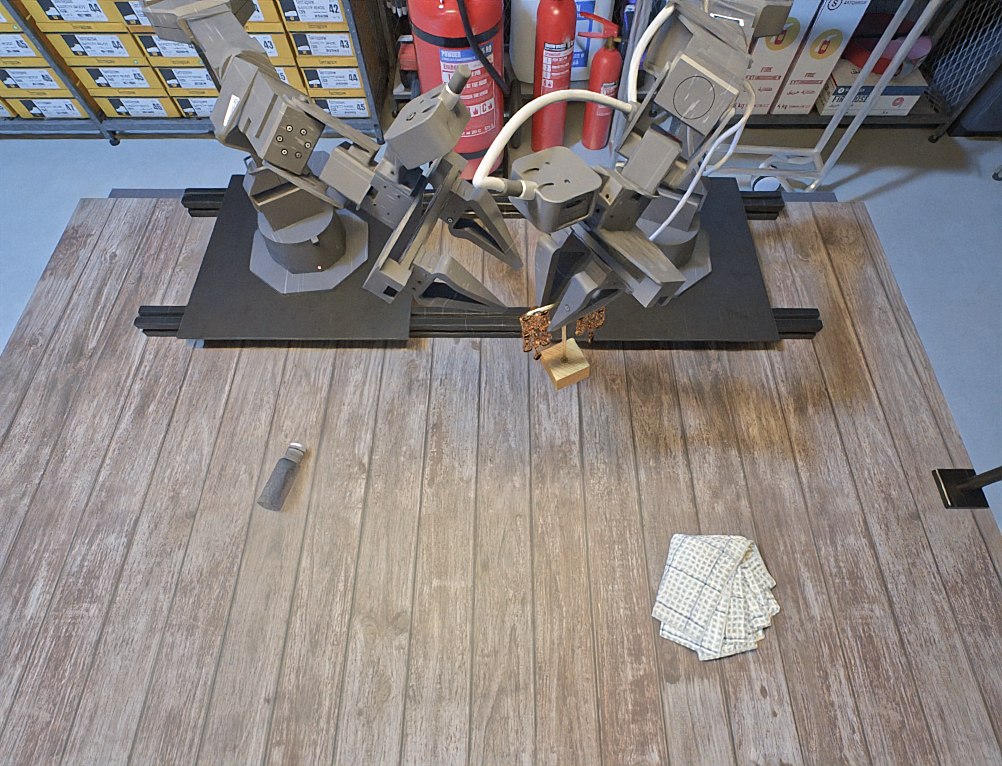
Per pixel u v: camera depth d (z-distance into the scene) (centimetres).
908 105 214.6
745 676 68.7
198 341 91.2
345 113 216.9
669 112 36.0
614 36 187.3
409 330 87.7
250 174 76.4
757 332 87.4
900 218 208.8
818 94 210.9
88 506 78.1
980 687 68.3
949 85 228.5
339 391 87.1
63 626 70.8
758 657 69.7
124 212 104.7
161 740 65.1
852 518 78.2
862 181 218.0
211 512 77.9
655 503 79.0
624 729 66.0
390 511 78.1
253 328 87.0
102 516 77.5
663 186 82.9
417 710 66.7
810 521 77.9
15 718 66.0
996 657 69.9
